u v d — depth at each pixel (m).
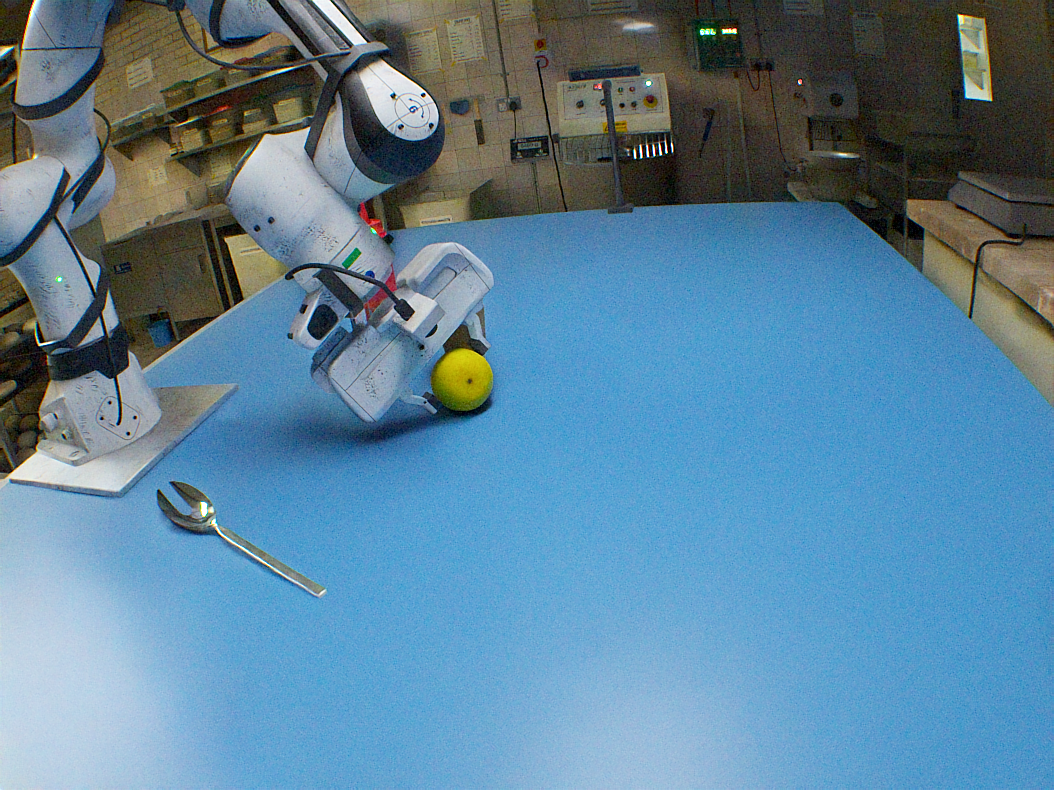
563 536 0.501
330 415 0.753
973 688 0.287
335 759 0.332
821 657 0.347
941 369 0.635
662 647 0.384
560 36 3.573
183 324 4.381
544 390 0.732
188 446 0.732
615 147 1.480
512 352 0.843
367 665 0.402
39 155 0.621
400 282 0.667
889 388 0.619
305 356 0.947
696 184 3.836
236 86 3.791
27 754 0.314
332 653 0.414
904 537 0.421
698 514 0.498
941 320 0.751
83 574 0.514
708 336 0.803
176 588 0.490
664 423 0.631
